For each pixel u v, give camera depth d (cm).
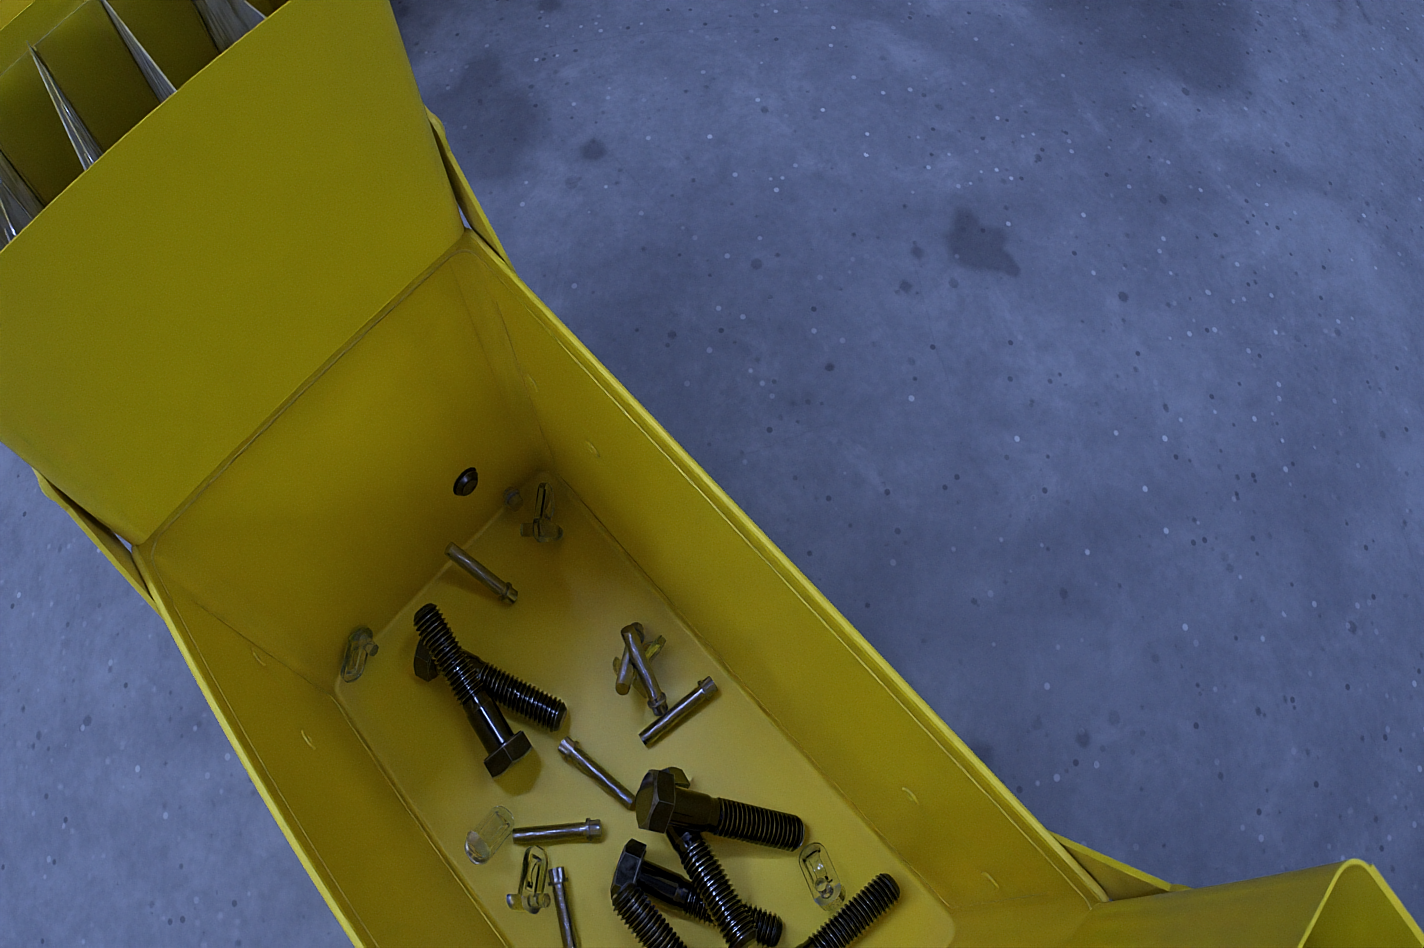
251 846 33.4
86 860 33.1
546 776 34.4
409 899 24.7
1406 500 37.3
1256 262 42.9
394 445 30.2
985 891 25.9
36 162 24.1
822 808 33.6
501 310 28.7
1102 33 49.7
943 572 37.1
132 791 34.3
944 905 31.5
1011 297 42.3
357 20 18.4
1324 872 10.0
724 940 31.8
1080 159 45.7
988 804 20.5
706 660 36.0
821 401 40.4
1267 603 35.8
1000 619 36.2
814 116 47.1
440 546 36.6
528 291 25.0
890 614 36.5
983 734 34.4
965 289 42.5
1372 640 34.8
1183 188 44.9
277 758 22.4
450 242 25.4
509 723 35.2
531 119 47.8
